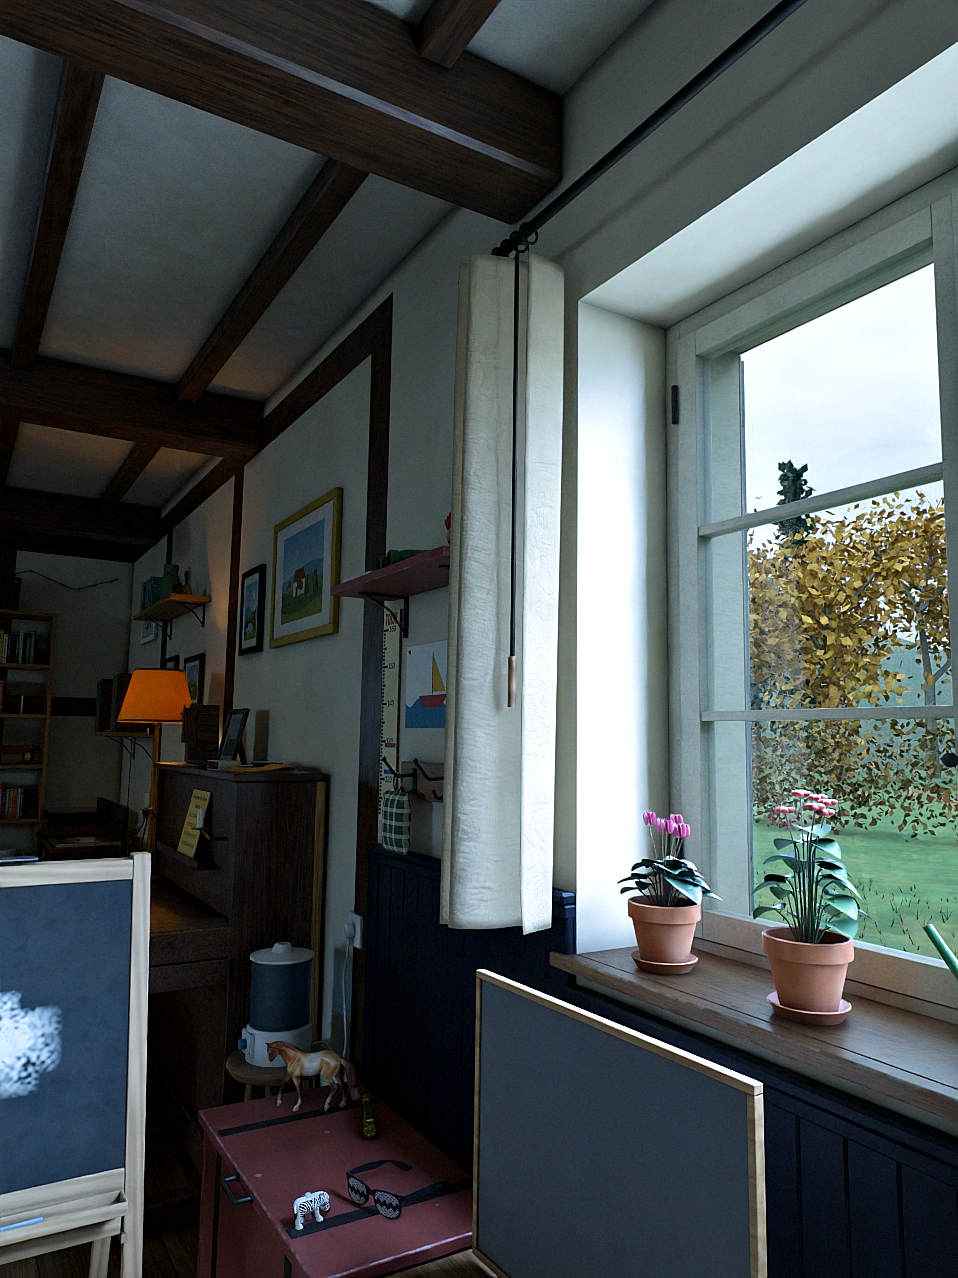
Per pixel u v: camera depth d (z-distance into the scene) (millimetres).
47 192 2121
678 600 1786
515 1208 1364
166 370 3311
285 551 3184
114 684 4921
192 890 2980
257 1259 1670
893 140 1288
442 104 1699
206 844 2870
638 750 1740
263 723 3312
